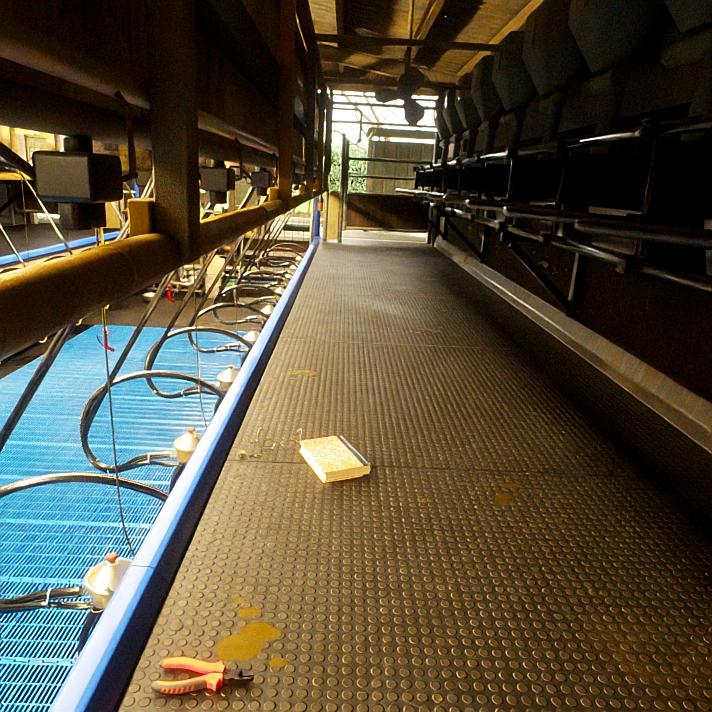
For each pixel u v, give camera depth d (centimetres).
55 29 68.1
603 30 247.6
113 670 94.6
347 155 760.0
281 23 210.0
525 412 221.5
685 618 117.3
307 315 359.7
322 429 196.7
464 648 106.6
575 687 99.5
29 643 211.9
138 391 456.6
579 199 338.7
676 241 127.7
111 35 83.9
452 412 217.7
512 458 183.0
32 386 135.5
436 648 106.2
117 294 61.4
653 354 251.3
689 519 153.6
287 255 817.1
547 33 309.5
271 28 246.1
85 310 53.9
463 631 110.7
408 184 961.4
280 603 115.4
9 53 46.9
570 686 99.6
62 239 511.5
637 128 178.5
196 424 403.1
